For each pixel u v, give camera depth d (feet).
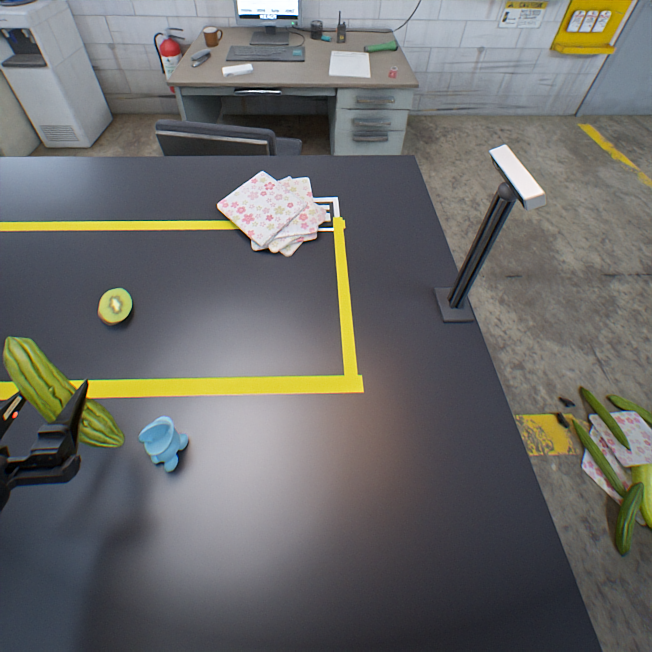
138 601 1.277
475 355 1.958
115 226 2.609
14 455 1.585
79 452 1.598
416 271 2.366
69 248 2.451
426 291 2.254
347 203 2.842
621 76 8.431
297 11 6.475
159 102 8.513
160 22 7.355
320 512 1.464
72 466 1.082
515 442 1.660
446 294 2.203
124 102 8.488
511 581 1.331
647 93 8.739
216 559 1.358
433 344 1.999
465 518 1.459
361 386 1.827
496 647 1.216
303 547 1.387
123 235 2.547
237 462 1.582
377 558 1.369
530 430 3.883
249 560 1.358
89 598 1.279
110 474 1.542
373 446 1.637
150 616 1.251
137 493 1.497
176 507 1.467
